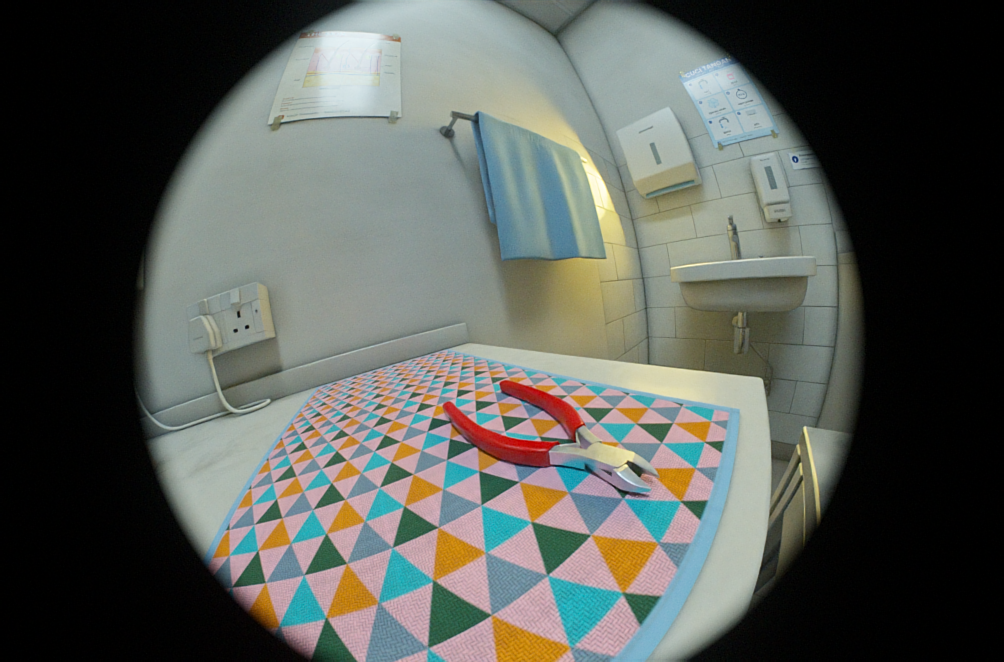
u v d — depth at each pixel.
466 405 0.150
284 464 0.087
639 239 0.895
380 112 0.290
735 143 0.360
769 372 0.499
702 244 0.652
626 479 0.054
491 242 0.470
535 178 0.450
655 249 0.844
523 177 0.415
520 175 0.412
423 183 0.373
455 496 0.070
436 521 0.059
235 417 0.174
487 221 0.461
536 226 0.440
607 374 0.159
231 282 0.198
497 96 0.444
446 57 0.335
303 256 0.271
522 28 0.473
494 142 0.366
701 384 0.103
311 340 0.291
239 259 0.202
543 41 0.555
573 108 0.652
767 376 0.508
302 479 0.076
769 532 0.055
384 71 0.263
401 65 0.280
